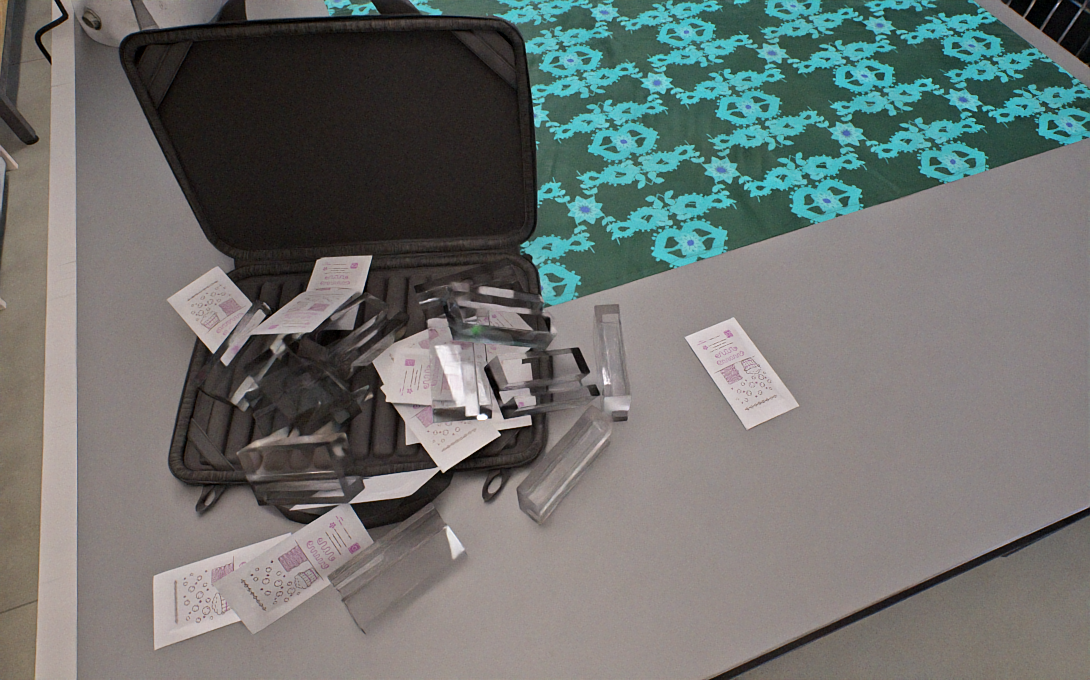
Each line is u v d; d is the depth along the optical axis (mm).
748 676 1243
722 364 688
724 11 1028
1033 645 1270
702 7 1034
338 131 652
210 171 674
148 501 616
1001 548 1153
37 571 1351
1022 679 1239
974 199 815
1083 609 1304
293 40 590
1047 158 853
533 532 600
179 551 592
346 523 570
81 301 739
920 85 931
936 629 1285
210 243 783
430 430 618
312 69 608
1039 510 608
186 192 676
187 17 990
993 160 850
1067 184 828
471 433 614
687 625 557
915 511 608
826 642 1274
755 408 662
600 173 841
